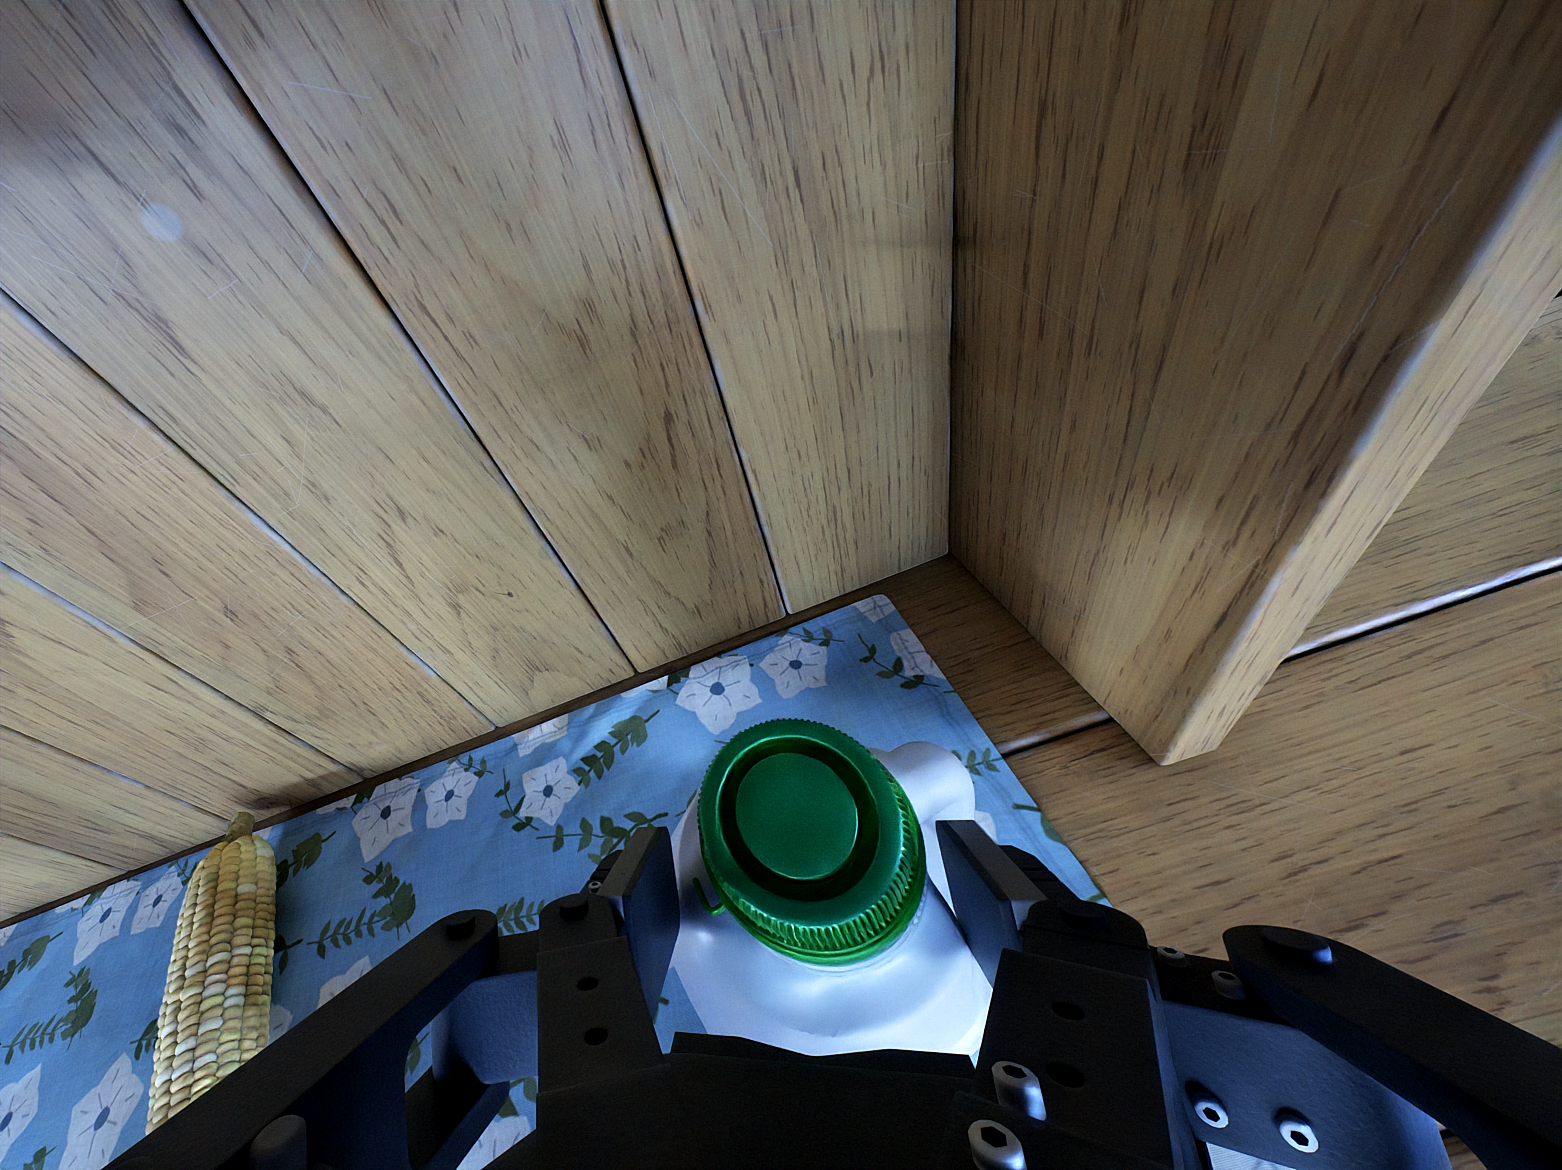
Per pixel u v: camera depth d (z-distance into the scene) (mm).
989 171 176
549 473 238
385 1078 70
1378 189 97
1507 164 83
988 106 166
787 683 301
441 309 189
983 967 100
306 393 200
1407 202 94
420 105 155
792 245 195
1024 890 85
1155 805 213
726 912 121
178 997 263
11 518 211
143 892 372
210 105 148
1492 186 85
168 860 385
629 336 206
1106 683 229
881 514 287
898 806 102
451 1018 86
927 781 127
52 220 157
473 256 181
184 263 169
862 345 224
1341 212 103
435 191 168
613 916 99
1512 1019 156
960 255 205
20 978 363
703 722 304
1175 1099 51
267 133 154
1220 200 120
